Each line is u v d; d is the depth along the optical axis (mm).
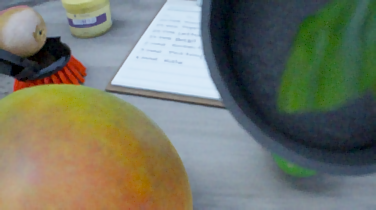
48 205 92
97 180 102
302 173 204
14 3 518
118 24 421
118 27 414
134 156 118
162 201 116
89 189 99
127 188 106
